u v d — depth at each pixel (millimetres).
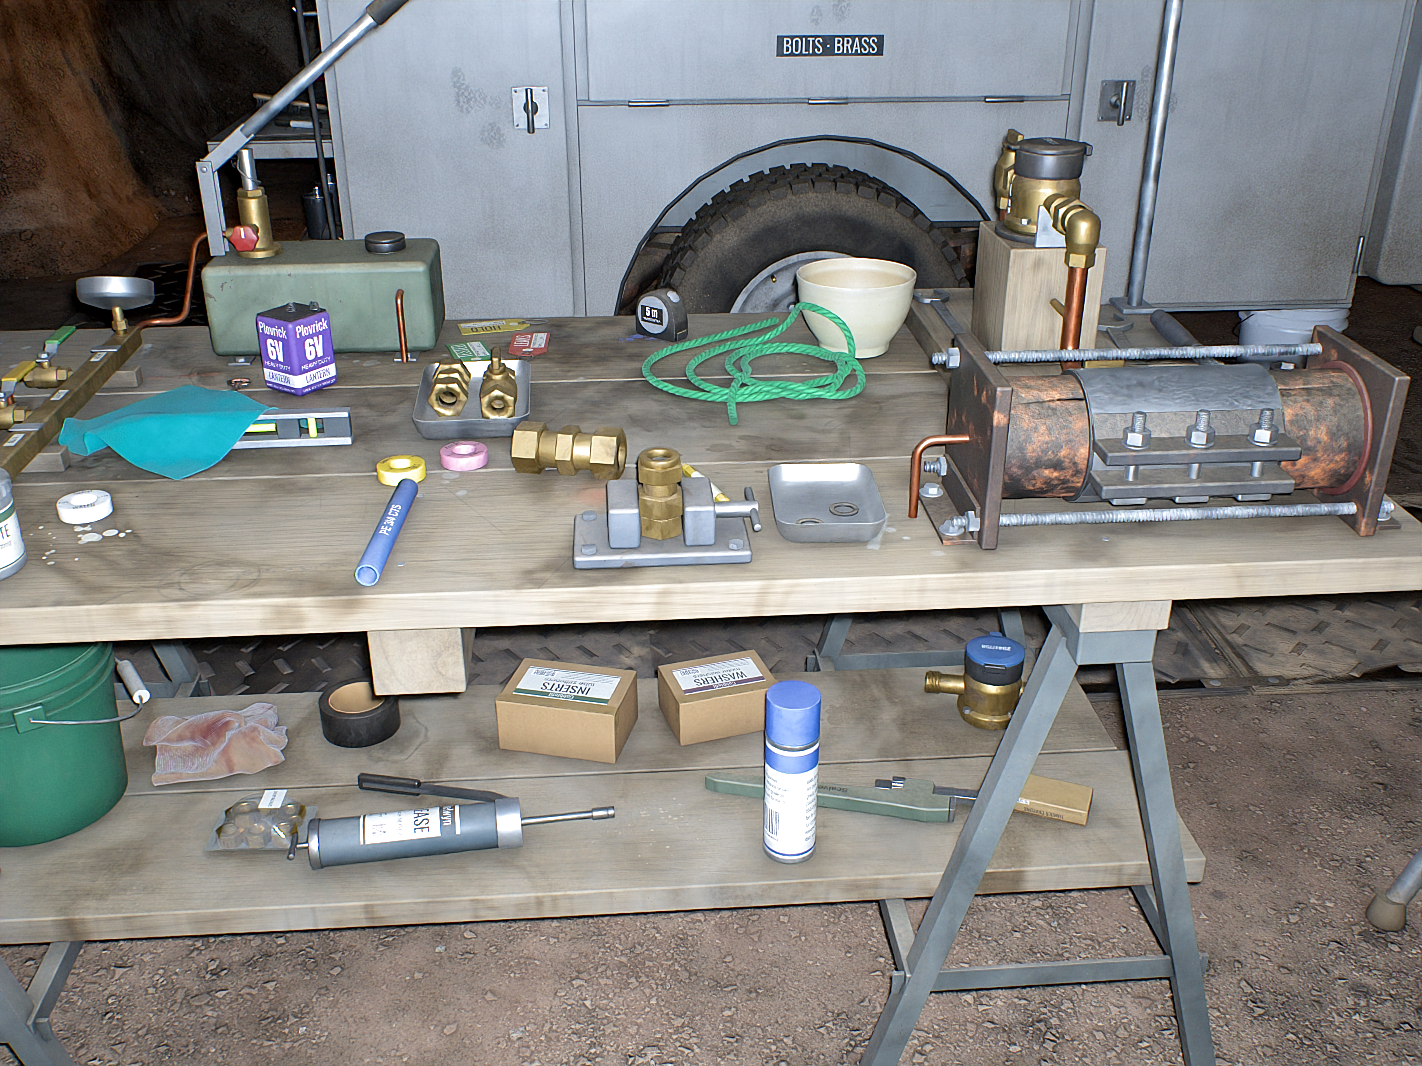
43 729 1676
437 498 1450
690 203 3549
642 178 3159
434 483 1485
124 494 1460
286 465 1530
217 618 1254
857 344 1835
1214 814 2353
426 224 3145
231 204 6641
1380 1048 1885
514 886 1670
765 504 1435
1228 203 3268
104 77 6365
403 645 1315
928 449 1570
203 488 1474
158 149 6544
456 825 1695
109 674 1752
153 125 6611
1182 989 1629
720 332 1966
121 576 1290
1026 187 1667
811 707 1612
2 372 1816
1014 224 1690
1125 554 1330
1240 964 2032
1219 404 1328
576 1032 1915
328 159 7678
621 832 1764
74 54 6144
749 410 1683
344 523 1395
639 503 1316
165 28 7378
